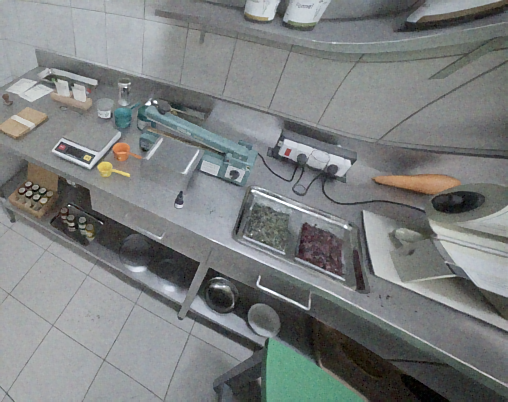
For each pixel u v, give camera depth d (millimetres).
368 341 820
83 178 1031
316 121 1091
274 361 759
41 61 1647
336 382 750
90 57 1473
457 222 740
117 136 1160
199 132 978
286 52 996
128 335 1458
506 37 842
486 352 706
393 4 837
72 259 1764
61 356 1381
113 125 1264
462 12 694
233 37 1064
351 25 817
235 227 859
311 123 1107
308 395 726
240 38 1050
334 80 972
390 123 984
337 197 970
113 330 1476
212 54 1145
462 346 704
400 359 805
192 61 1208
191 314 1534
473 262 715
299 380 740
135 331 1473
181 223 894
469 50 860
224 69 1159
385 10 844
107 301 1585
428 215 788
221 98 1241
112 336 1454
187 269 1493
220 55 1131
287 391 724
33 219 1713
